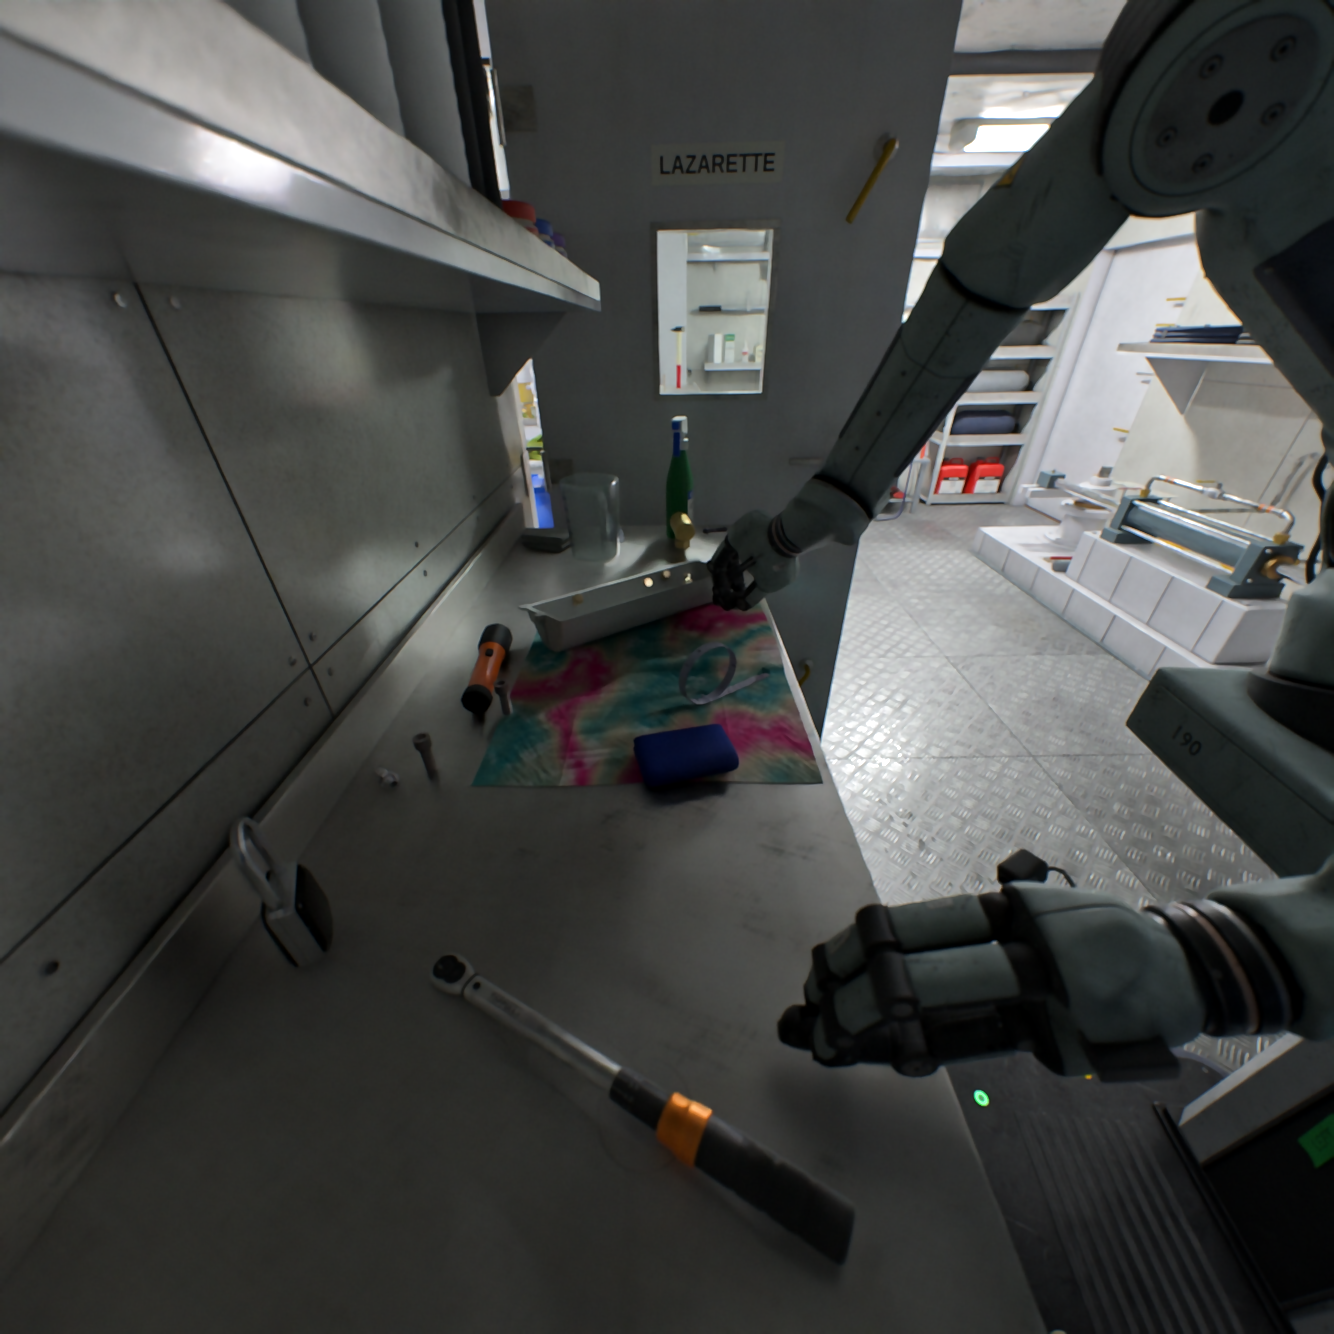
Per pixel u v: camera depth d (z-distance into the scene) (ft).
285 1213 0.962
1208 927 0.836
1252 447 8.985
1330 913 0.788
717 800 1.789
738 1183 0.926
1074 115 0.986
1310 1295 2.110
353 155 0.686
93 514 1.108
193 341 1.350
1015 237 1.097
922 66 3.265
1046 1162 2.654
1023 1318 0.848
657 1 3.151
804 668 5.635
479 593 3.217
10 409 0.970
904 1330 0.840
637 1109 1.027
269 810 1.510
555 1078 1.130
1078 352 13.125
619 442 4.507
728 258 12.816
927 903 0.960
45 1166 0.954
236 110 0.497
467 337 3.251
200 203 0.499
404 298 1.868
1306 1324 2.124
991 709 7.205
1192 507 10.024
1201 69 0.826
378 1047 1.184
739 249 12.897
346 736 1.866
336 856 1.620
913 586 10.625
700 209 3.663
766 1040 1.184
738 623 2.855
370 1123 1.070
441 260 0.957
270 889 1.190
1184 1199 2.535
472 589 3.102
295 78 0.579
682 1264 0.903
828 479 1.880
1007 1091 2.902
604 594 2.898
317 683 1.818
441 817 1.745
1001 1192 2.565
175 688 1.286
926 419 1.499
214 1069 1.153
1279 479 8.599
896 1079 1.119
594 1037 1.195
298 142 0.582
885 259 3.784
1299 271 0.993
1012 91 7.636
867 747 6.585
